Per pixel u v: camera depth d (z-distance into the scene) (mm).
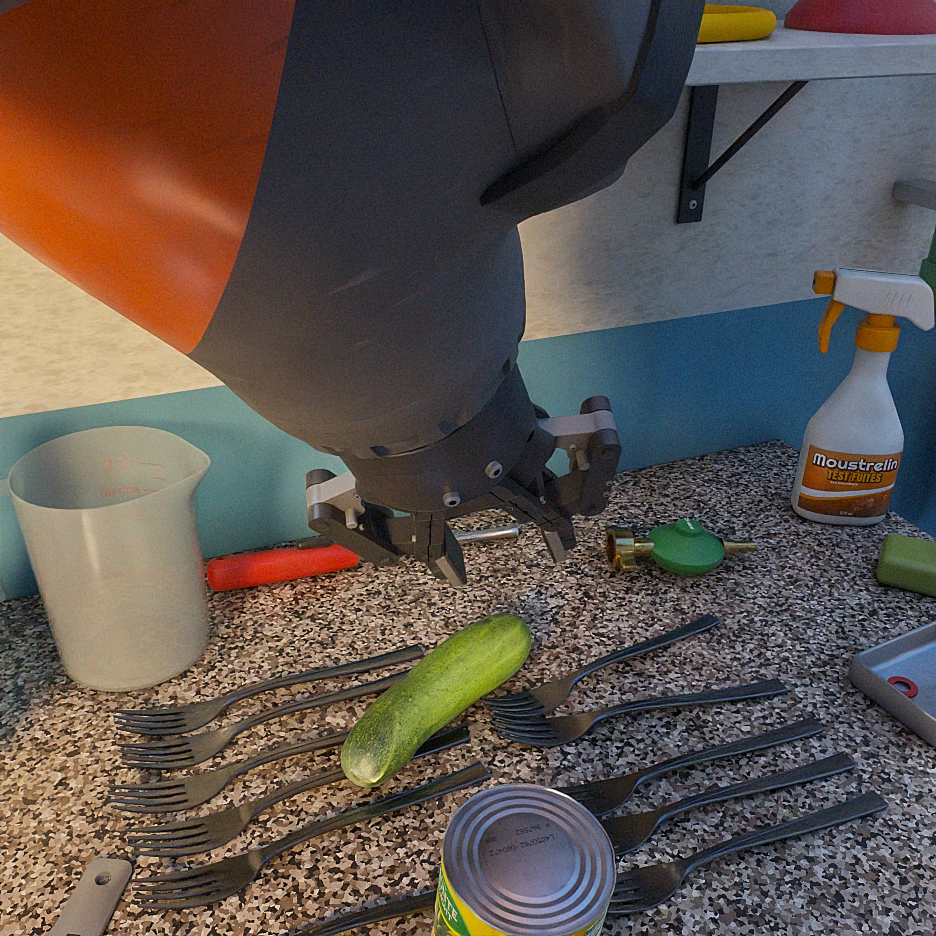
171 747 605
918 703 645
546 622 722
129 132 169
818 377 987
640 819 554
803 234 894
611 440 379
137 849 537
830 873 529
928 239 961
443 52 176
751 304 907
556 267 805
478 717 632
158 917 500
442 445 317
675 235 838
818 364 979
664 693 655
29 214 191
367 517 424
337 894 513
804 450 838
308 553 760
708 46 557
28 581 743
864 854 540
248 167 176
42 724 621
